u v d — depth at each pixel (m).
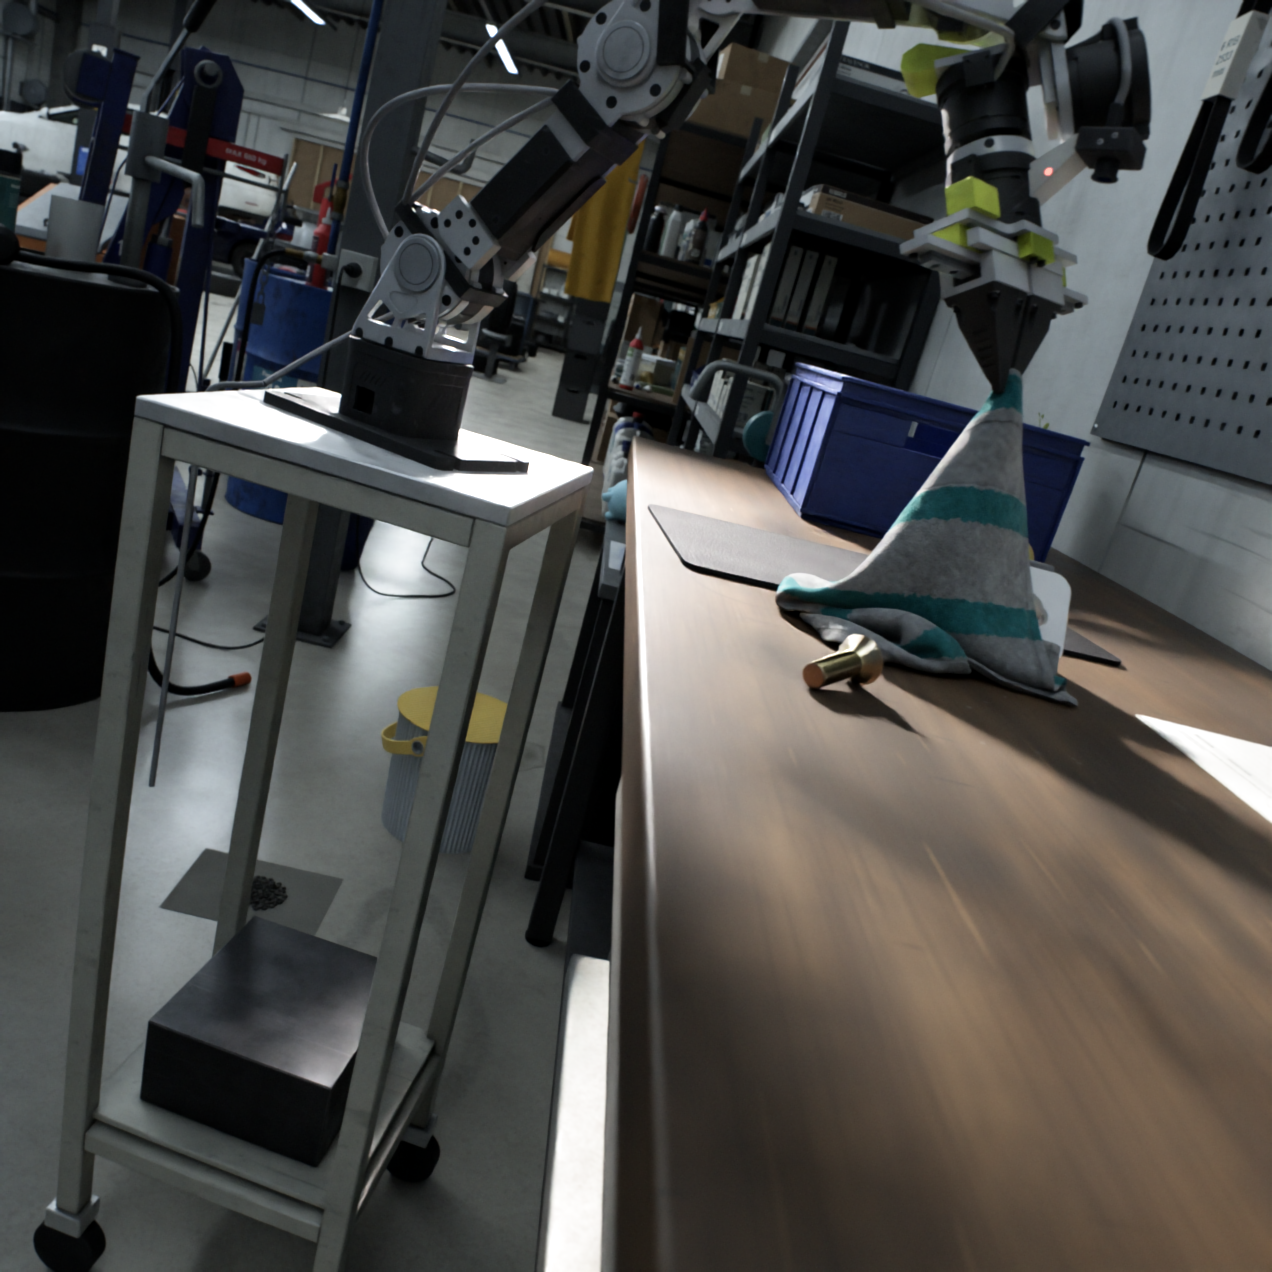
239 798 1.208
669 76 0.760
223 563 3.395
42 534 2.055
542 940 1.852
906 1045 0.297
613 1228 0.350
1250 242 1.284
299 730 2.412
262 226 17.105
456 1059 1.541
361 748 2.405
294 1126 1.018
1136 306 1.597
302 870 1.891
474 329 0.924
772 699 0.563
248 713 2.427
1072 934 0.390
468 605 0.800
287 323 3.795
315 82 20.641
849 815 0.442
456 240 0.838
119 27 20.305
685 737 0.477
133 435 0.812
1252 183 1.307
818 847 0.404
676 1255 0.209
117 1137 1.015
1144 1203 0.257
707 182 6.059
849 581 0.717
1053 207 2.031
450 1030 1.248
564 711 2.857
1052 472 1.231
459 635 0.807
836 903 0.366
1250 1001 0.374
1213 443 1.272
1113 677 0.845
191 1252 1.134
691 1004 0.289
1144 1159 0.273
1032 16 0.657
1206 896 0.458
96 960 0.948
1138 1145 0.279
